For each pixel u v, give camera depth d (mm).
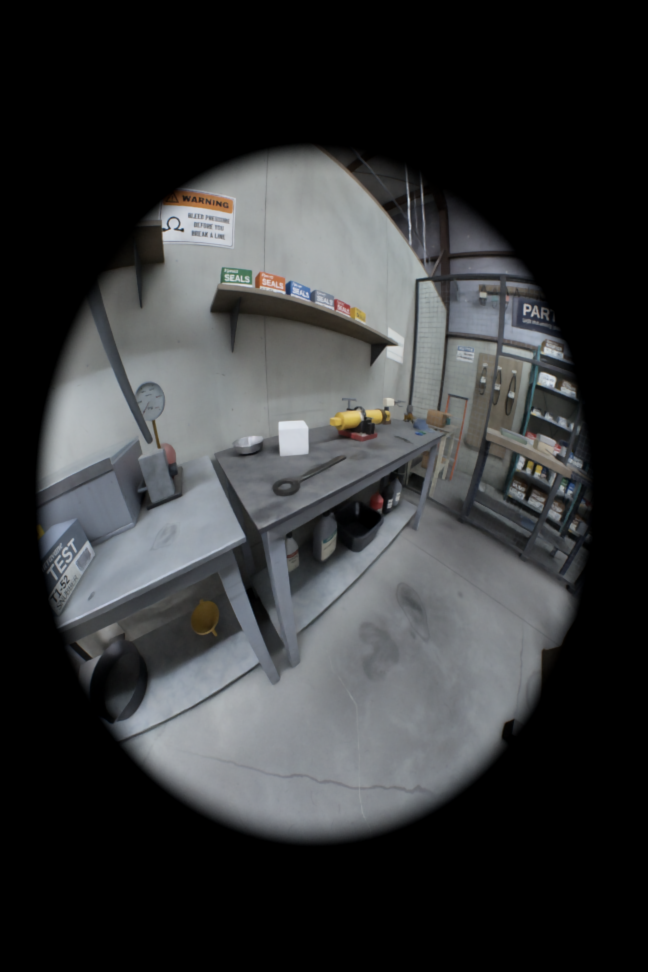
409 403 1970
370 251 913
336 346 1053
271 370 847
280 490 470
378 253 961
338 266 831
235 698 655
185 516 384
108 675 397
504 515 1395
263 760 456
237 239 479
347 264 859
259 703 655
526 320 686
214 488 498
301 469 601
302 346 907
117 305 304
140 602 240
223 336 637
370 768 428
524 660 544
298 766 451
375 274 1025
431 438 1080
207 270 474
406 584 1217
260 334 740
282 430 663
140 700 389
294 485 492
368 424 890
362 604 1121
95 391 352
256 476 560
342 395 1232
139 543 294
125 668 464
